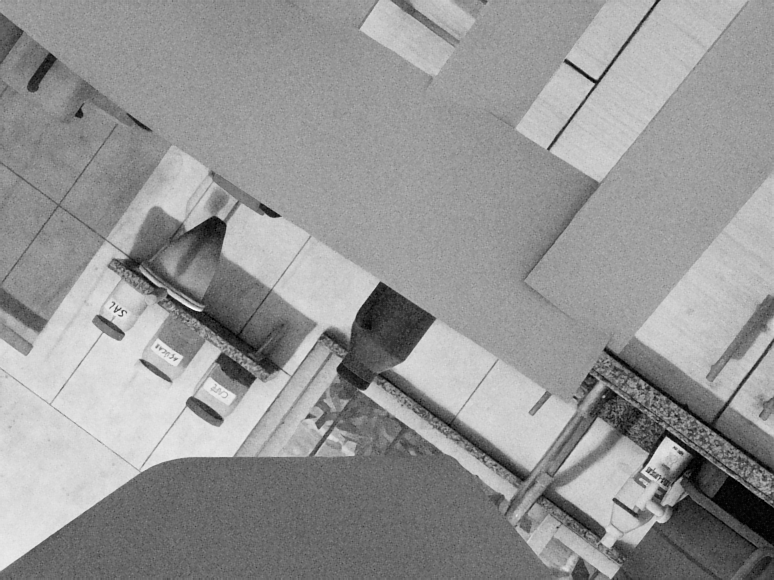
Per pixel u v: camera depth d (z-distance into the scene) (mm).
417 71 599
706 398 2576
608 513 3110
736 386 2573
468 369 3125
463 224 595
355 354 2990
